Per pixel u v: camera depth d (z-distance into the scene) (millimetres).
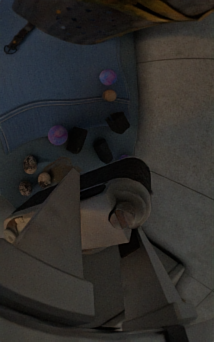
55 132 267
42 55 223
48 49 223
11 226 124
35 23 154
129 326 61
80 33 186
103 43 275
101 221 90
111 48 290
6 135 243
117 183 93
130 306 71
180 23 216
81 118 319
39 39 204
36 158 296
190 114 313
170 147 390
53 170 325
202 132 305
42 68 235
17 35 170
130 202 92
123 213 84
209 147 303
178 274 425
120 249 104
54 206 57
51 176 328
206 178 332
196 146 329
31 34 190
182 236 442
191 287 454
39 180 295
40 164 305
